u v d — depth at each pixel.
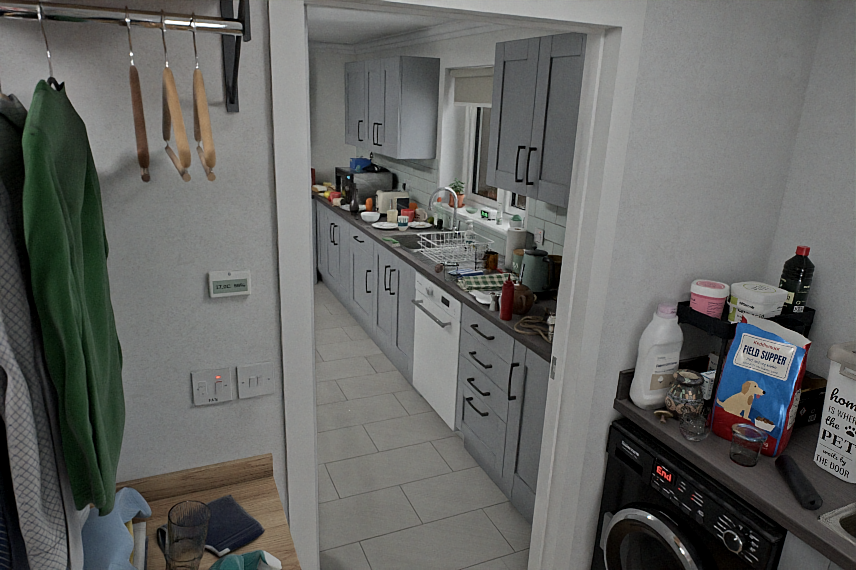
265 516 1.354
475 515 2.724
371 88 4.784
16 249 0.754
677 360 1.858
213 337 1.349
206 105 0.856
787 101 1.865
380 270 4.138
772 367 1.609
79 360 0.770
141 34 1.121
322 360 4.251
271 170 1.291
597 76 1.614
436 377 3.351
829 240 1.861
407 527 2.631
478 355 2.859
